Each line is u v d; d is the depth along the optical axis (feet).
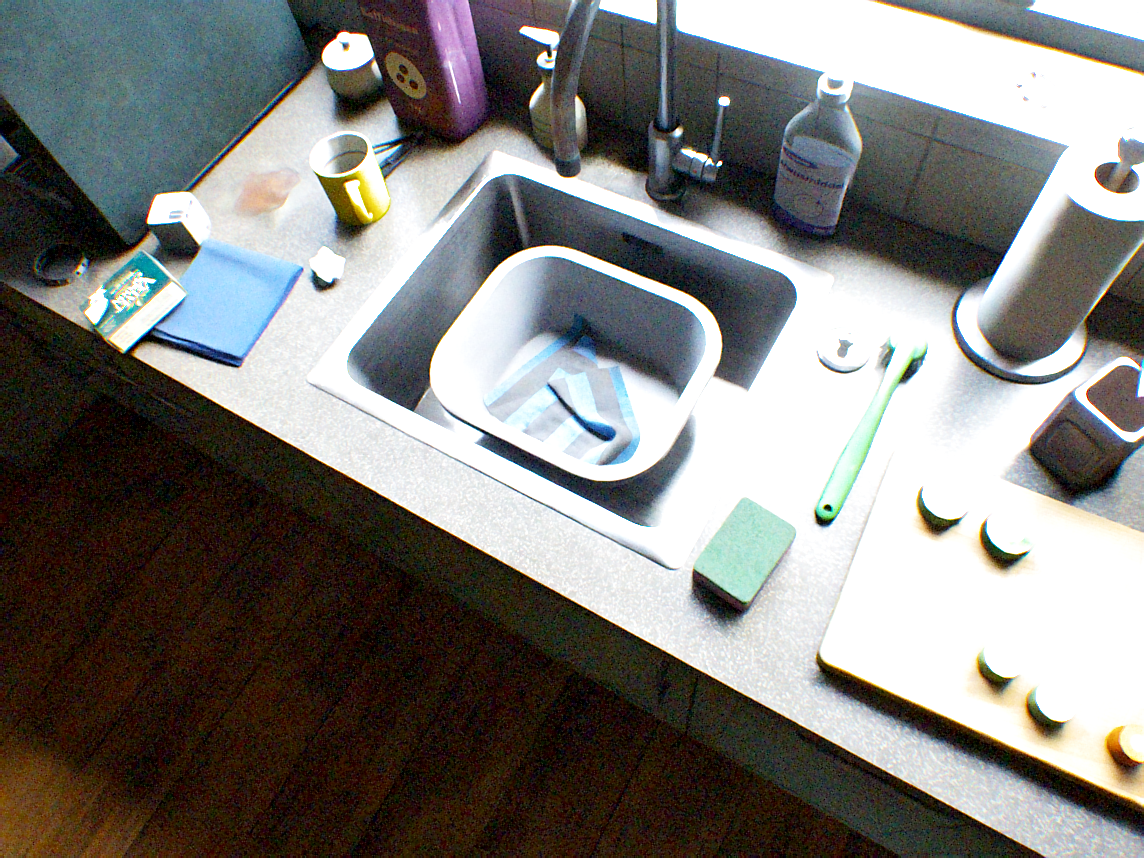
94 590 6.113
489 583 4.099
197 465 6.548
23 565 6.270
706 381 3.243
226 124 3.777
